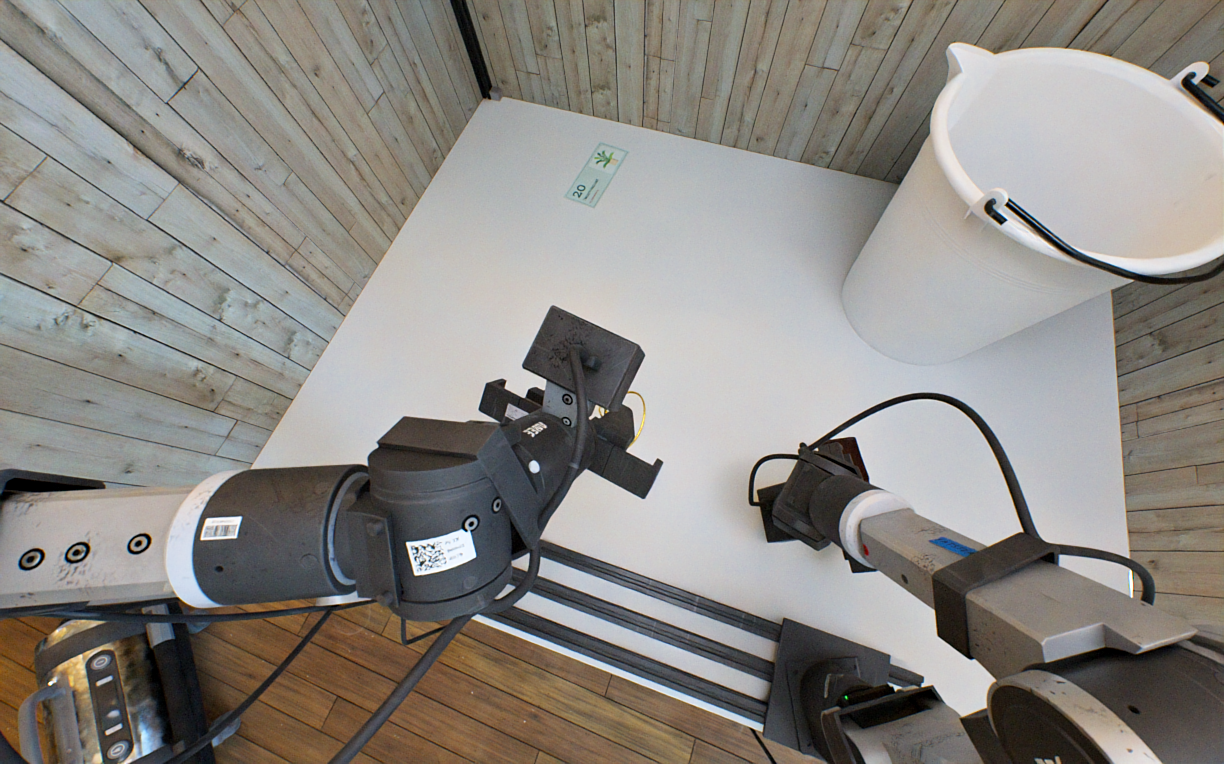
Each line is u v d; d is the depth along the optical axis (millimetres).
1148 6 505
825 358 677
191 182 466
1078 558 571
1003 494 601
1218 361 538
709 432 639
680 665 536
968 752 270
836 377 666
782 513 401
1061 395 650
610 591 566
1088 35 543
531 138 853
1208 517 503
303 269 621
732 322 702
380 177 704
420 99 737
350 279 706
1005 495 601
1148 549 552
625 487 315
